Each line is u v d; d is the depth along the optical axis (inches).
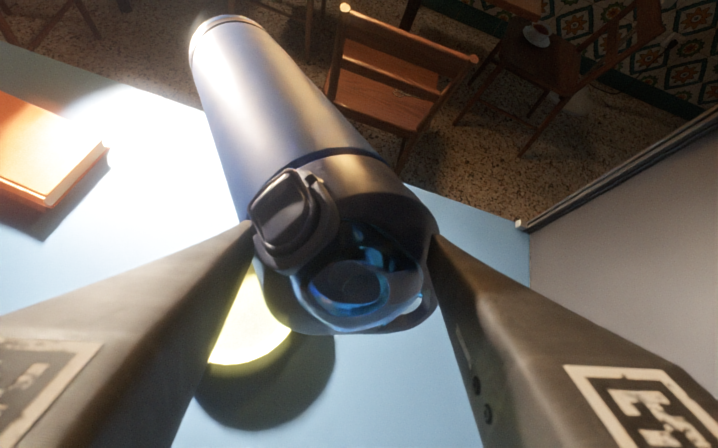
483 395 2.86
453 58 35.13
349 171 4.49
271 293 4.48
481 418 2.86
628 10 59.00
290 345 22.56
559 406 2.05
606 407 2.04
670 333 17.39
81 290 2.66
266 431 20.30
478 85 83.28
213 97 7.30
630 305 19.92
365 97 47.95
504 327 2.74
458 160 71.53
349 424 21.51
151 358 2.22
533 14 46.37
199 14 70.63
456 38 88.97
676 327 17.21
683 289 17.46
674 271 18.17
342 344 23.39
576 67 64.39
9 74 25.50
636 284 19.98
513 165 74.90
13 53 26.28
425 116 44.83
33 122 23.19
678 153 20.07
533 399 2.19
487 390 2.79
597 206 24.72
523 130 80.49
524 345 2.51
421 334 25.02
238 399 20.62
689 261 17.61
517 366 2.41
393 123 47.28
